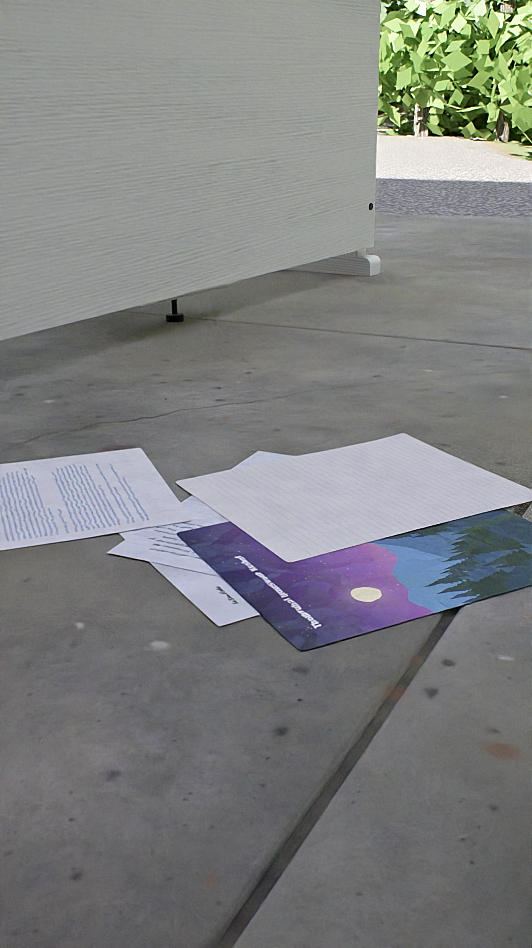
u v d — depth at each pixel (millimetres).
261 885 438
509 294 1896
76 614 671
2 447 1023
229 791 491
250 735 536
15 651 625
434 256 2447
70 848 454
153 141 1445
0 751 525
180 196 1525
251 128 1664
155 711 559
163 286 1528
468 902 420
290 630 644
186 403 1177
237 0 1565
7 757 520
